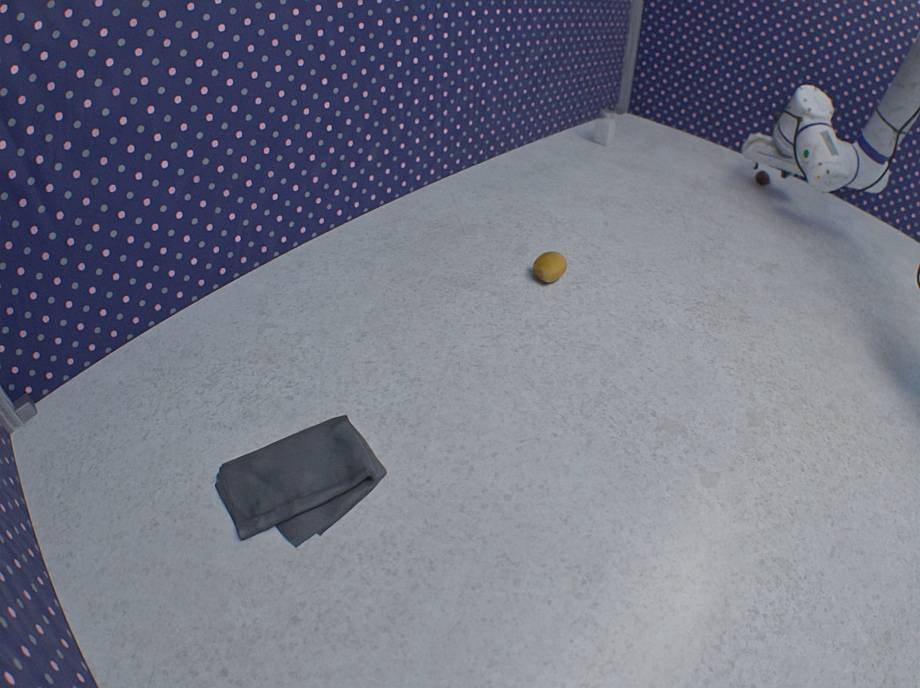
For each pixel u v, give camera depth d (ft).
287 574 1.392
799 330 2.294
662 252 2.799
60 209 1.601
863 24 2.733
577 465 1.718
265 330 2.234
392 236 2.854
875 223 3.502
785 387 1.988
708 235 2.995
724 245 2.911
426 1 2.514
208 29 1.721
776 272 2.709
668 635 1.241
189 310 2.346
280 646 1.217
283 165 2.428
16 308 1.596
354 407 1.906
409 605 1.341
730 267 2.717
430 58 2.790
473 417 1.880
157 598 1.274
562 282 2.536
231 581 1.354
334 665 1.190
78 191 1.635
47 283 1.685
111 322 2.040
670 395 1.962
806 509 1.518
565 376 2.042
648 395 1.963
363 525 1.536
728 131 4.354
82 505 1.483
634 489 1.637
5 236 1.434
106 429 1.759
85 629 1.140
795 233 3.138
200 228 2.224
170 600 1.277
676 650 1.203
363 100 2.598
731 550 1.433
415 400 1.939
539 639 1.262
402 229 2.915
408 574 1.416
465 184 3.399
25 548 1.188
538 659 1.216
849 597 1.228
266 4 1.854
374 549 1.475
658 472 1.685
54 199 1.559
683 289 2.525
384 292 2.451
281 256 2.704
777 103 3.815
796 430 1.801
